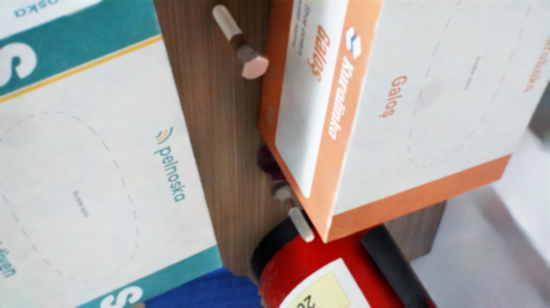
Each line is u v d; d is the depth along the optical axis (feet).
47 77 1.082
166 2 1.370
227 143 1.726
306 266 1.982
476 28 1.266
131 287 1.555
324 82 1.367
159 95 1.199
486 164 1.620
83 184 1.273
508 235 2.139
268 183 1.905
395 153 1.439
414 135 1.422
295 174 1.607
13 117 1.108
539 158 1.899
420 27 1.204
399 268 1.898
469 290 2.448
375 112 1.318
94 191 1.298
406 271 1.895
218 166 1.772
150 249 1.488
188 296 1.886
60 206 1.289
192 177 1.381
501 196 2.106
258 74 1.364
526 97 1.492
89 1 1.028
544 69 1.446
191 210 1.452
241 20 1.476
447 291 2.590
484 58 1.338
